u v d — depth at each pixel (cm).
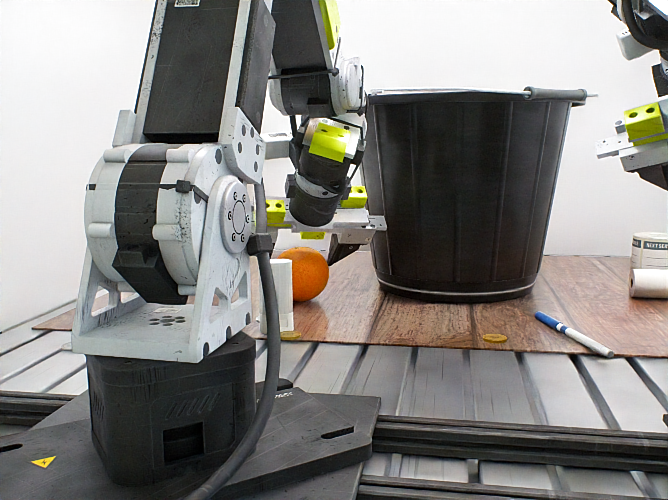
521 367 65.5
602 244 118.9
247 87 39.5
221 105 39.0
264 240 39.1
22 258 78.9
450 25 117.2
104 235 34.6
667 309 81.1
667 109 59.9
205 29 40.8
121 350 34.8
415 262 84.8
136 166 35.4
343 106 65.0
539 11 114.2
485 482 41.5
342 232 81.1
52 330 75.6
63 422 44.7
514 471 42.8
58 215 86.0
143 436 34.1
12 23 76.3
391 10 118.6
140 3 107.2
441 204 81.0
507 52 116.3
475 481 43.9
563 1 113.3
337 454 37.9
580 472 42.6
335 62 62.0
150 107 40.1
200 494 31.0
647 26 51.5
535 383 58.0
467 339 69.9
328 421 42.1
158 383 34.0
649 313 79.4
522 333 71.8
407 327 74.5
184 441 36.5
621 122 63.4
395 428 44.9
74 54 88.9
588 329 73.1
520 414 51.6
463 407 53.1
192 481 34.9
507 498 35.9
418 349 71.4
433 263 83.6
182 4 41.8
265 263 38.8
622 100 114.3
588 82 114.8
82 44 90.7
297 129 74.5
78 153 90.3
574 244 119.8
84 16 91.1
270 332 36.9
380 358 65.0
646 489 42.1
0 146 74.7
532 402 56.9
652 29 51.7
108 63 97.7
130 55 104.3
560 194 118.8
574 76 115.0
